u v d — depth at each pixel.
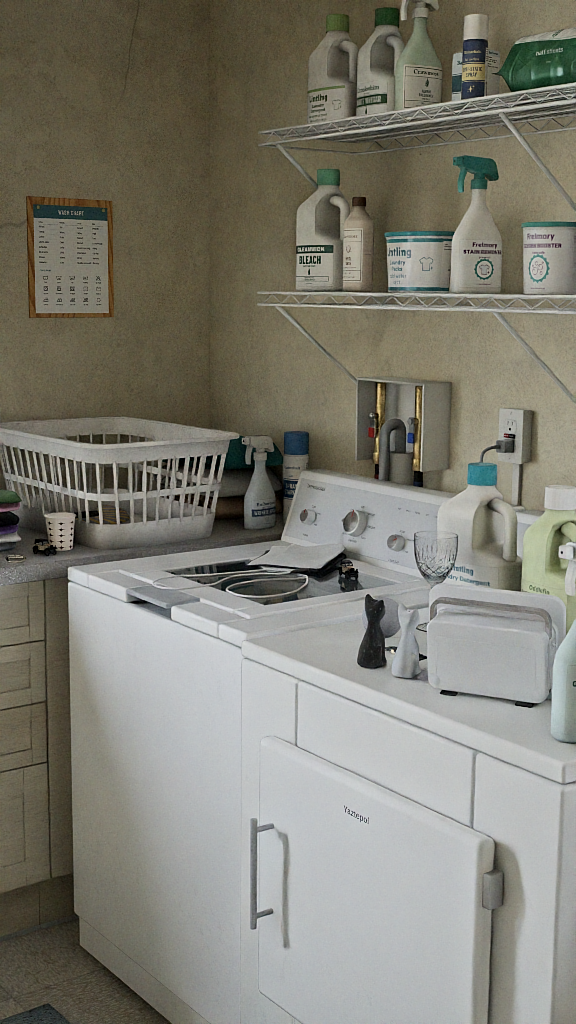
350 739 2.046
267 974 2.229
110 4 3.470
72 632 2.858
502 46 2.791
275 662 2.192
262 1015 2.325
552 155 2.708
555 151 2.701
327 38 2.970
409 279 2.743
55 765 3.026
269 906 2.205
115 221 3.567
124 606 2.659
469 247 2.580
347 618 2.443
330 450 3.394
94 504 3.550
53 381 3.525
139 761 2.667
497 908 1.814
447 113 2.621
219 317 3.750
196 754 2.483
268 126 3.481
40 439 3.098
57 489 3.122
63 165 3.455
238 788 2.376
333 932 2.064
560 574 2.253
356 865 2.000
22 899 3.098
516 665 1.912
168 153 3.634
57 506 3.146
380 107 2.839
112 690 2.733
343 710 2.054
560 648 1.763
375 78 2.839
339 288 3.002
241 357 3.680
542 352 2.780
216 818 2.446
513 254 2.820
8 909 3.080
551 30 2.680
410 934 1.911
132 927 2.758
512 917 1.791
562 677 1.752
